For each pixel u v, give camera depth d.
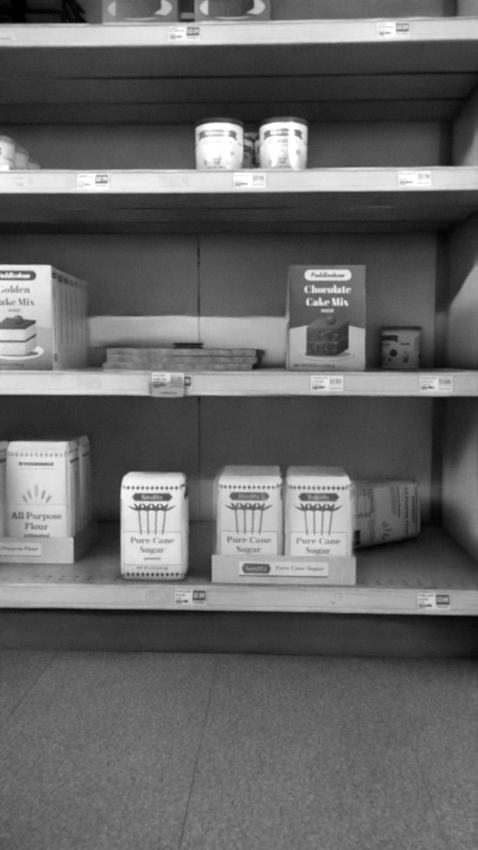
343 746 1.180
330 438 1.996
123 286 1.988
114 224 1.831
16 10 1.486
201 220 1.772
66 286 1.654
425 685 1.398
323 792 1.057
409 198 1.523
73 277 1.709
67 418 2.023
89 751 1.164
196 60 1.528
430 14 1.901
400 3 1.902
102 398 2.014
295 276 1.457
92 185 1.449
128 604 1.461
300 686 1.390
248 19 1.467
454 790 1.065
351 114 1.865
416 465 1.992
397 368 1.851
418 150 1.928
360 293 1.459
